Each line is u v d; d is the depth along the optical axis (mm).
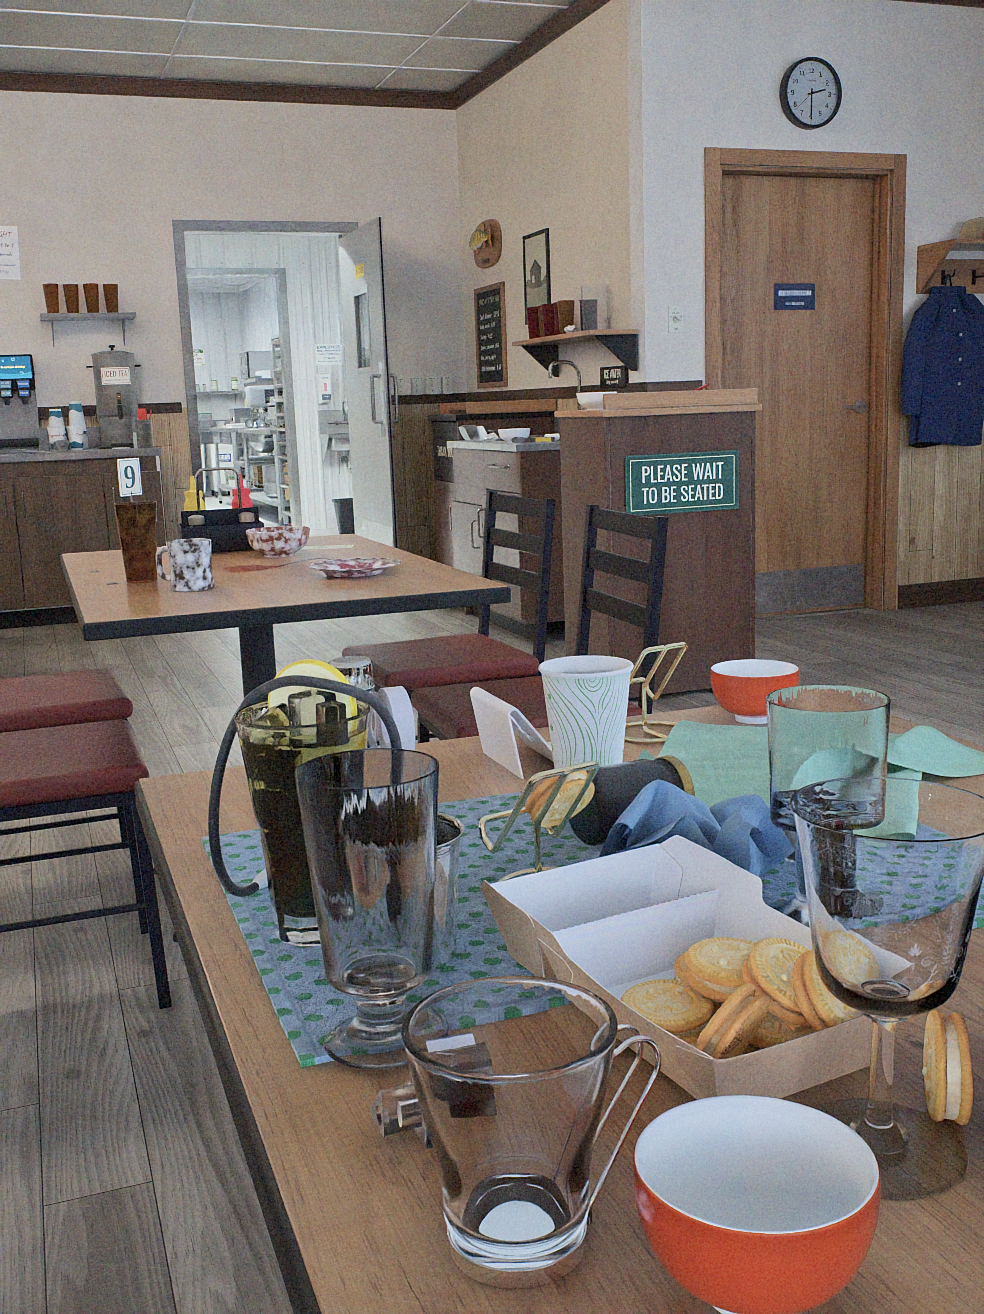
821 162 5875
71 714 2822
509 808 1067
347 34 6434
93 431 7335
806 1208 507
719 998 677
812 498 6291
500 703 1171
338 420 11218
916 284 6170
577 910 797
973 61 6075
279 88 7361
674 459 4558
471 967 769
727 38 5634
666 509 4581
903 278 6127
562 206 6433
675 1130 514
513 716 1192
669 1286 493
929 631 5835
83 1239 1737
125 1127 2007
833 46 5814
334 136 7530
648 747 1252
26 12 5879
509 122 6973
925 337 6095
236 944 824
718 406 4571
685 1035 669
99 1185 1858
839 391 6241
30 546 6738
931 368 6148
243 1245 1712
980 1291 484
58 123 7020
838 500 6344
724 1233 439
